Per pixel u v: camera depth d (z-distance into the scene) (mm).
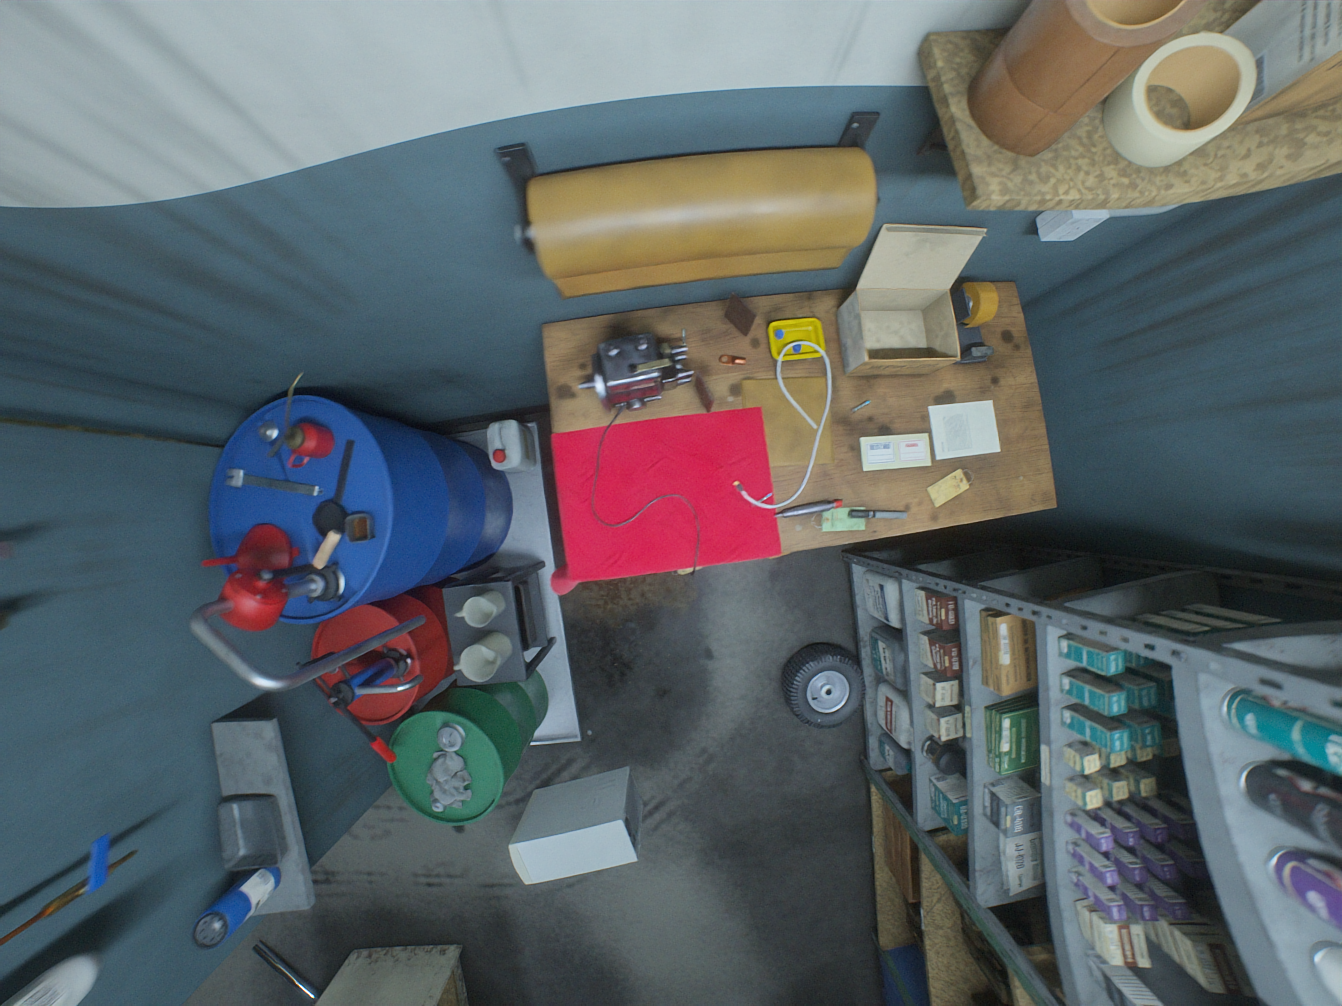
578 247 491
